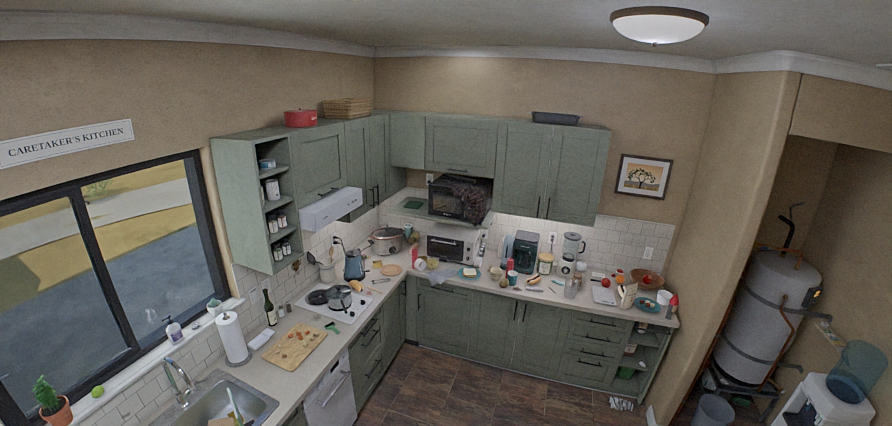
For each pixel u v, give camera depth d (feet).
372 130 8.091
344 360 6.541
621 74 7.442
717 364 7.664
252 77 5.707
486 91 8.750
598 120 7.976
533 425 7.608
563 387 8.692
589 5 3.559
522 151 7.886
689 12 3.047
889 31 2.012
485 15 4.625
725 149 6.077
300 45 6.646
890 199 4.399
